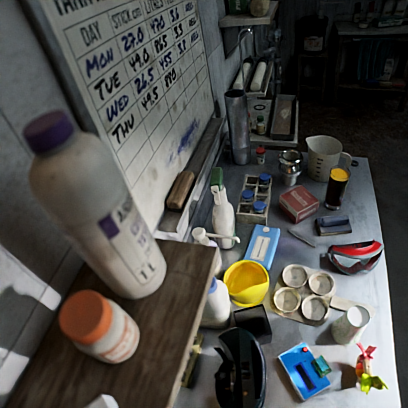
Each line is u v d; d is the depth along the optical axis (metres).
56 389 0.276
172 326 0.314
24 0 0.238
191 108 0.714
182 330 0.309
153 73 0.505
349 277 0.717
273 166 1.079
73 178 0.202
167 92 0.572
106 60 0.370
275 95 1.651
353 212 0.863
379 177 2.142
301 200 0.864
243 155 1.074
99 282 0.372
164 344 0.301
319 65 3.127
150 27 0.465
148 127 0.518
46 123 0.191
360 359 0.524
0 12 0.228
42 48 0.277
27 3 0.240
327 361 0.584
